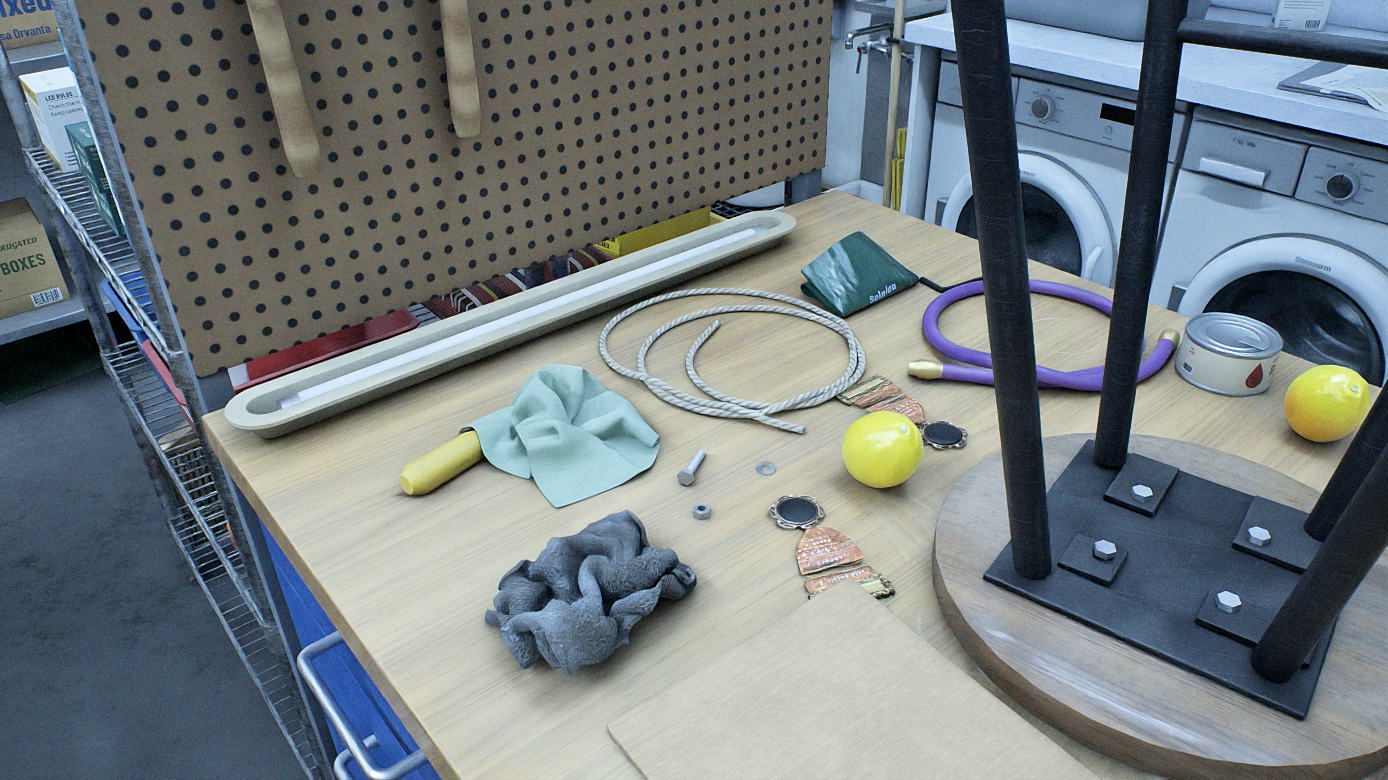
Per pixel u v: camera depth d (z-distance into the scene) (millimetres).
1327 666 593
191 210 872
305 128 865
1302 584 535
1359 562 500
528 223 1107
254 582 1126
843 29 3233
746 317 1075
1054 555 677
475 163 1035
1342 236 1733
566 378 911
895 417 774
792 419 904
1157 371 956
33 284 2584
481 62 993
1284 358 970
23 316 2579
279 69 833
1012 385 571
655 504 804
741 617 694
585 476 836
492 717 625
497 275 1109
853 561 740
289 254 946
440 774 629
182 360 967
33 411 2643
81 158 1206
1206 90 1754
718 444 874
